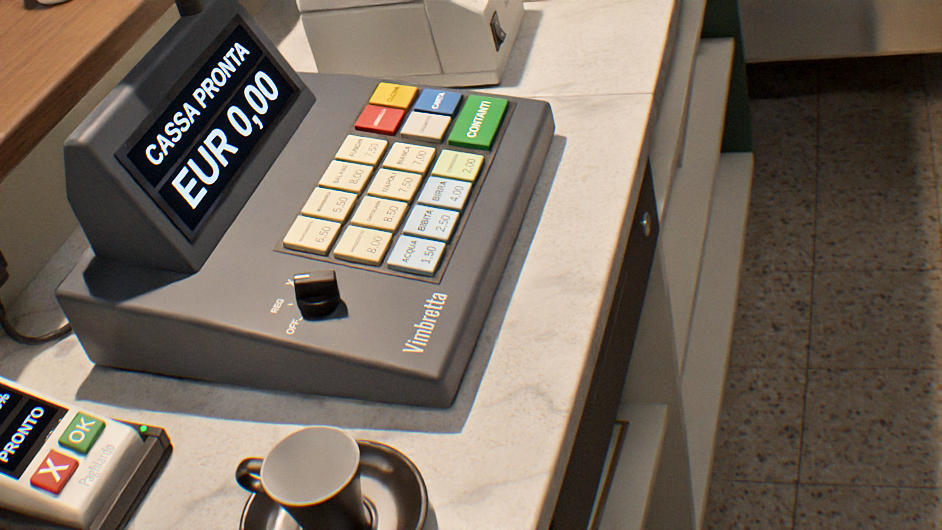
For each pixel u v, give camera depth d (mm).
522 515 626
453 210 845
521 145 913
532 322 778
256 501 673
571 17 1170
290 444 651
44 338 905
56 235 1044
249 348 763
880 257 1879
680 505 1319
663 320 1170
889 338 1705
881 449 1515
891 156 2116
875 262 1873
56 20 1069
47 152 1042
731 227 1918
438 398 711
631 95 1003
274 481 635
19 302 981
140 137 833
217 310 780
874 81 2359
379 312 762
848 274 1871
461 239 819
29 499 695
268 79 968
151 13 1069
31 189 1018
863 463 1505
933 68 2325
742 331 1841
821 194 2089
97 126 811
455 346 728
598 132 967
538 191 917
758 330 1830
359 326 752
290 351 746
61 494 691
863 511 1430
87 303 816
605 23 1137
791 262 1951
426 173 893
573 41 1124
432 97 977
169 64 891
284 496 636
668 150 1328
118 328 816
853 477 1490
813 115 2326
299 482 653
